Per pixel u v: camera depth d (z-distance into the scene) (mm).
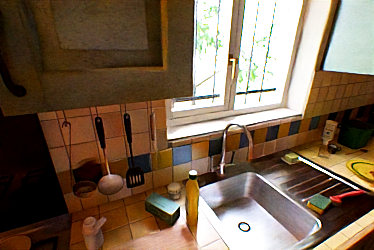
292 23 1232
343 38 1079
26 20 321
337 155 1306
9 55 325
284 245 883
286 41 1289
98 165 799
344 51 1085
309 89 1248
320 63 1208
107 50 387
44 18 330
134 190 926
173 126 1071
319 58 1186
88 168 785
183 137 953
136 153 857
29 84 351
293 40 1245
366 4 970
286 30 1323
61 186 764
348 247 701
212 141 1032
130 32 393
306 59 1234
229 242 710
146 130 838
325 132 1422
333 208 874
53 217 774
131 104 768
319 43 1151
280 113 1304
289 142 1360
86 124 721
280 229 961
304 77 1264
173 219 774
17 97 350
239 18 1013
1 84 334
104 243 705
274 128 1227
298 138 1391
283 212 962
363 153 1334
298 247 696
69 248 729
